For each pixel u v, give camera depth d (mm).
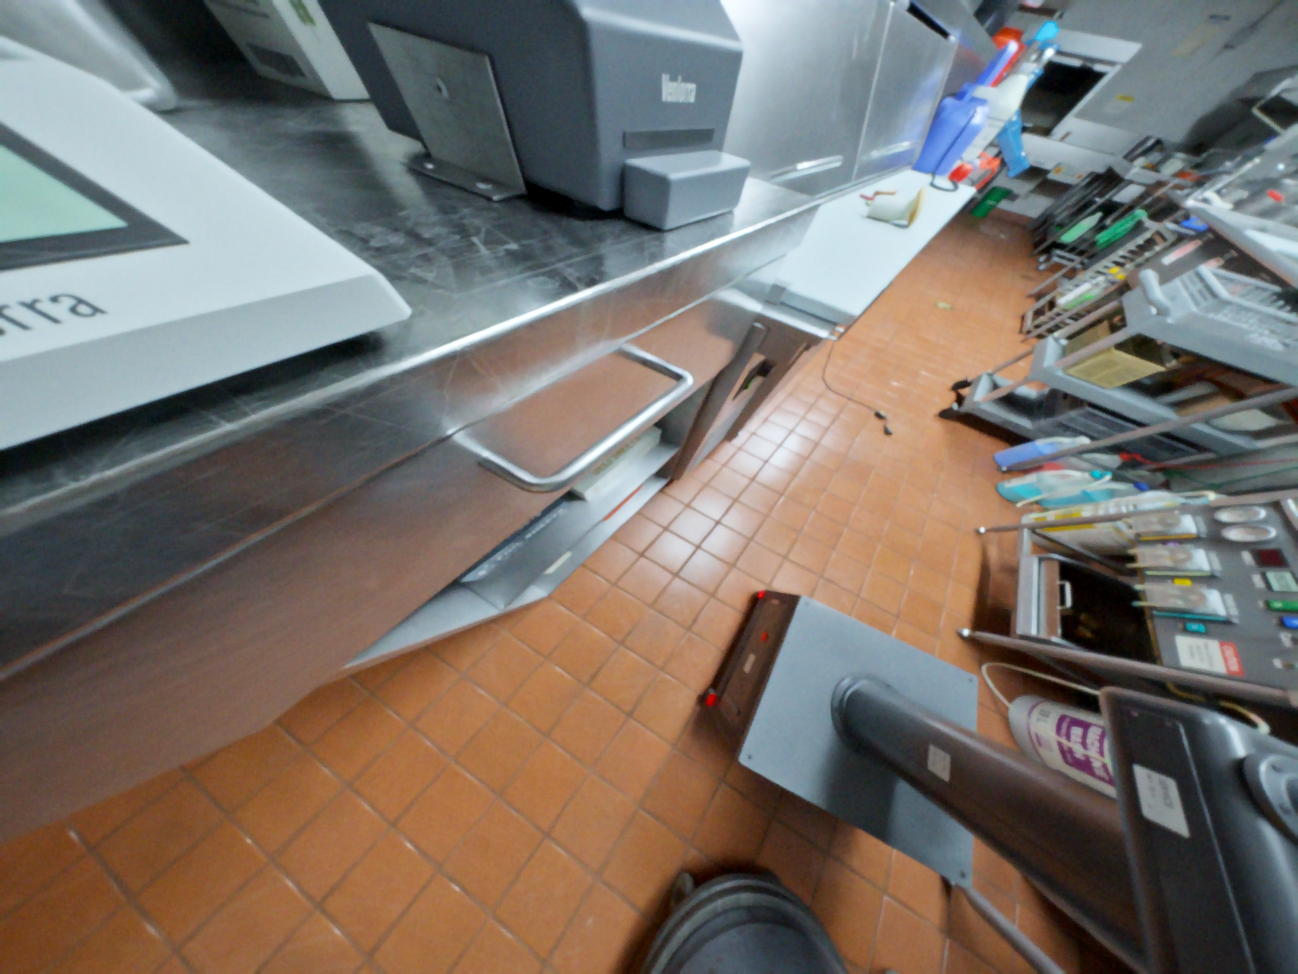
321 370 79
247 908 566
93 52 207
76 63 189
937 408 1733
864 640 713
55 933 528
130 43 215
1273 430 1288
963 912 679
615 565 1005
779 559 1092
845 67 444
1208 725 268
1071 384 1247
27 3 188
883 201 538
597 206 152
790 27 331
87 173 55
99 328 51
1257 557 641
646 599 958
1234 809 237
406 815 652
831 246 454
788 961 473
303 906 574
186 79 200
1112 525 1062
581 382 167
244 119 173
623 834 679
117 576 69
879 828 539
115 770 112
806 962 478
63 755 93
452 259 118
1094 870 286
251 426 69
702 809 716
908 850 528
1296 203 1865
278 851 606
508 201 157
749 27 292
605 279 125
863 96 523
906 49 571
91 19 202
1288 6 2826
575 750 743
